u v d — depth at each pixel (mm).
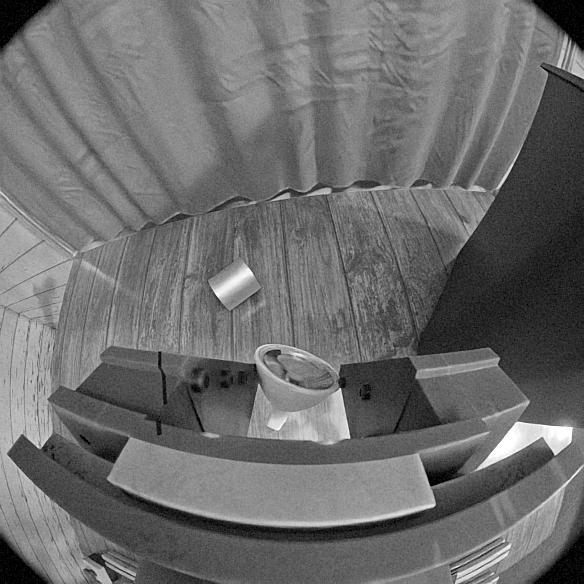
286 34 180
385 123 331
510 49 106
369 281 381
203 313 391
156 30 137
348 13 146
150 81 206
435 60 186
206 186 431
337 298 376
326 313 369
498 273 148
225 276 344
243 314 382
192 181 400
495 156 348
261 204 472
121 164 324
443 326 245
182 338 377
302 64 233
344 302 372
